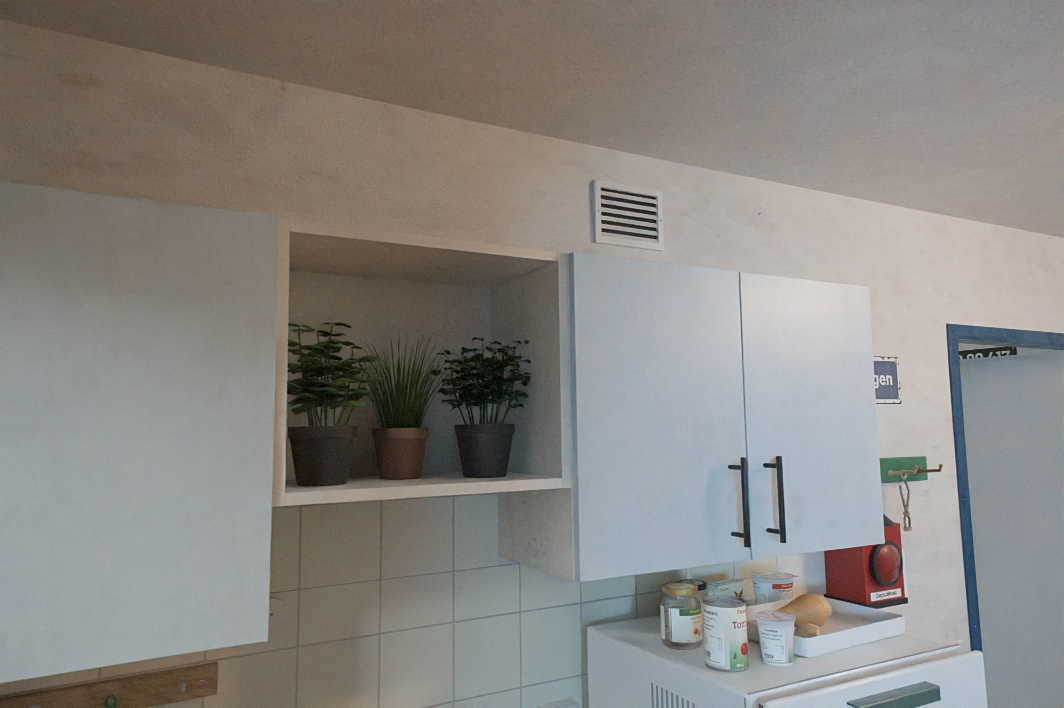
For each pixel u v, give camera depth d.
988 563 3.172
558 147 1.700
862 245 2.189
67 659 0.904
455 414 1.497
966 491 2.306
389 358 1.441
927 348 2.292
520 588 1.545
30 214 0.926
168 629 0.957
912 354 2.255
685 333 1.418
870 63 1.376
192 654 1.245
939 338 2.325
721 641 1.262
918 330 2.279
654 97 1.497
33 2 1.158
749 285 1.511
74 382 0.931
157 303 0.983
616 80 1.421
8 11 1.183
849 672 1.262
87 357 0.940
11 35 1.209
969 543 2.288
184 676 1.223
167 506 0.968
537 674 1.547
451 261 1.305
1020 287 2.565
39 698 1.130
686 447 1.394
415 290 1.479
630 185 1.791
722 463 1.433
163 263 0.991
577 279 1.309
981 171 1.984
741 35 1.267
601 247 1.733
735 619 1.263
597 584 1.637
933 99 1.536
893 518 2.144
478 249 1.242
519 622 1.537
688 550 1.374
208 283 1.015
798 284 1.580
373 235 1.155
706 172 1.915
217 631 0.983
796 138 1.726
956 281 2.394
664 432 1.372
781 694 1.184
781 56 1.341
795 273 2.042
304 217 1.405
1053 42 1.321
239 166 1.357
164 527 0.964
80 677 1.170
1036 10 1.218
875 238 2.220
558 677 1.570
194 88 1.333
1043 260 2.649
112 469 0.942
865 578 1.881
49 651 0.897
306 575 1.342
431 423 1.470
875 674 1.252
